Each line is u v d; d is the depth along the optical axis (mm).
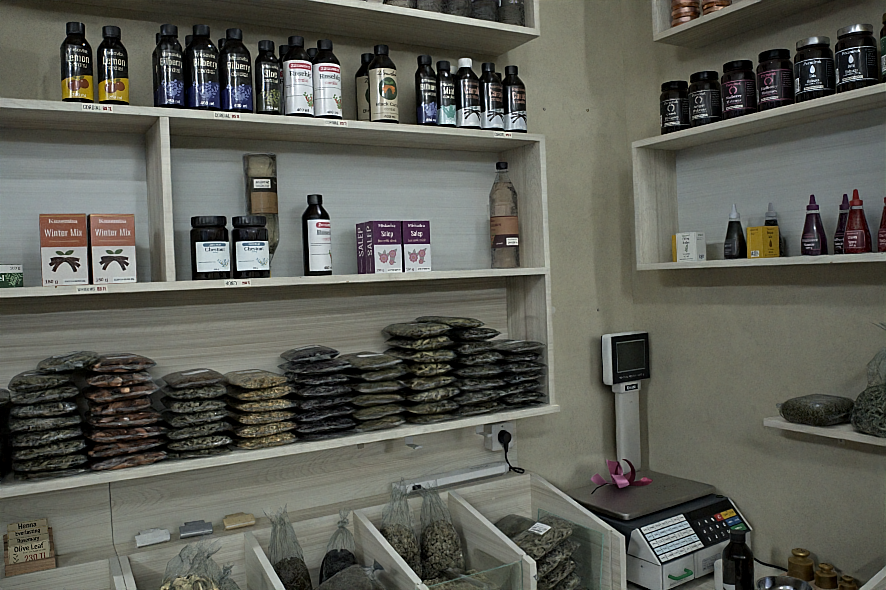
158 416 1513
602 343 2257
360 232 1809
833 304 1812
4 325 1511
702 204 2137
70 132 1584
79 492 1580
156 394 1661
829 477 1837
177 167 1696
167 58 1516
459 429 2056
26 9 1548
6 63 1529
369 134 1789
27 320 1533
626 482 2062
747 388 2040
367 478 1917
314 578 1757
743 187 2014
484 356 1880
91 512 1591
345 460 1887
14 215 1530
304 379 1651
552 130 2247
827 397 1764
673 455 2283
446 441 2035
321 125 1667
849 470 1791
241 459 1554
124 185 1639
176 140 1695
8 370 1514
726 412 2105
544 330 1991
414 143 1936
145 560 1568
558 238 2255
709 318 2144
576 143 2293
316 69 1694
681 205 2205
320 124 1666
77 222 1429
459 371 1859
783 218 1912
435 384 1807
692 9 1981
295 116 1638
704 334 2162
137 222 1653
